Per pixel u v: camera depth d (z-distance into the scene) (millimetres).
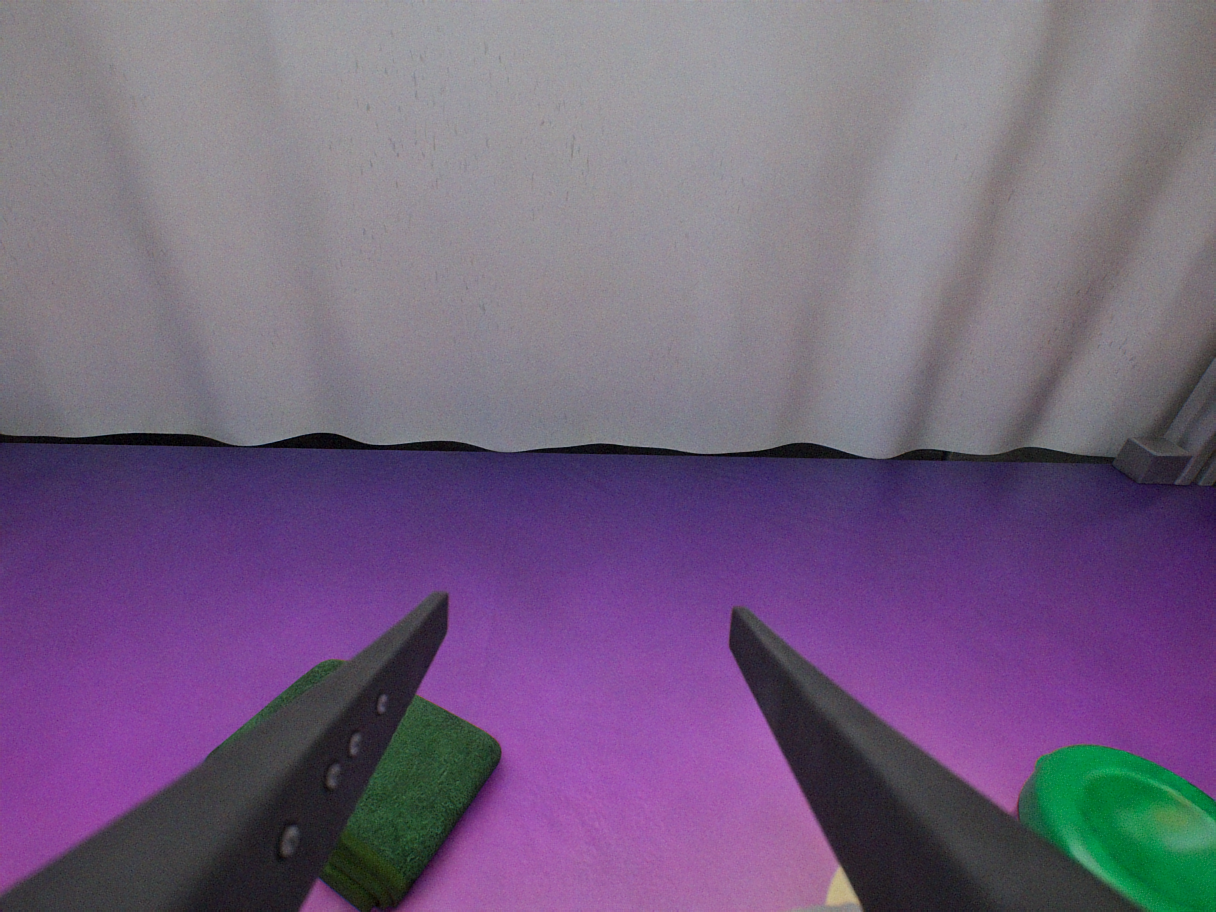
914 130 472
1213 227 512
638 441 609
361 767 80
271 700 345
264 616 399
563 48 426
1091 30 435
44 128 448
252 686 353
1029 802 222
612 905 266
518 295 511
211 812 53
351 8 412
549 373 559
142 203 464
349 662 88
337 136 449
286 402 578
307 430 602
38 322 520
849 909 269
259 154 467
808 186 478
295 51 418
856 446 614
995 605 439
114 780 303
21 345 527
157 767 309
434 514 501
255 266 508
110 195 471
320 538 469
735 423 592
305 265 509
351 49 424
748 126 448
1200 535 525
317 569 439
